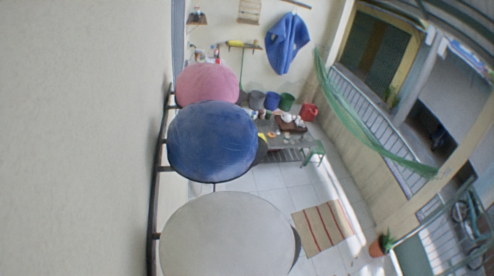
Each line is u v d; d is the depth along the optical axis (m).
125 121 0.251
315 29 2.461
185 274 0.202
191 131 0.379
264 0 2.073
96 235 0.140
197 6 1.998
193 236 0.229
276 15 2.256
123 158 0.241
